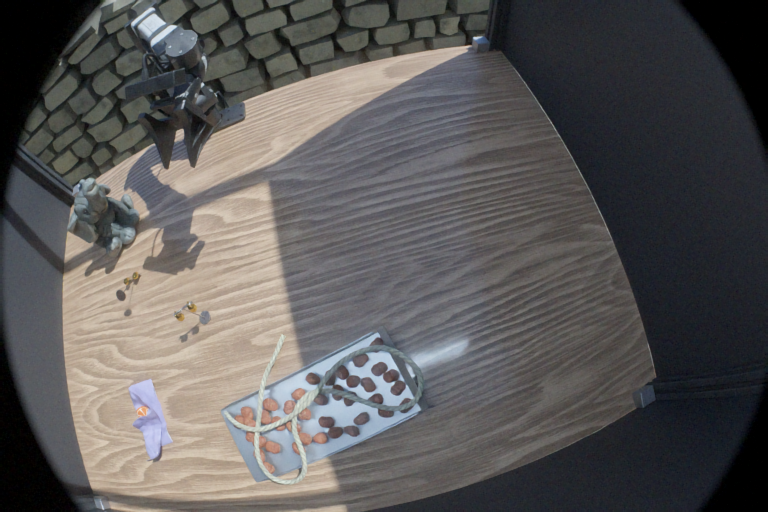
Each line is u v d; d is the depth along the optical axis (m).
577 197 0.736
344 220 0.749
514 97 0.830
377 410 0.633
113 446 0.615
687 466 0.253
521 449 0.593
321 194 0.771
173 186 0.815
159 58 0.458
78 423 0.631
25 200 0.592
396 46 1.791
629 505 0.259
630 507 0.253
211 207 0.783
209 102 0.748
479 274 0.699
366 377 0.639
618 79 0.490
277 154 0.813
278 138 0.828
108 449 0.612
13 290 0.513
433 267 0.708
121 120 1.490
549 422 0.603
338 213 0.754
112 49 1.041
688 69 0.309
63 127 1.229
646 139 0.485
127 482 0.585
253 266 0.732
